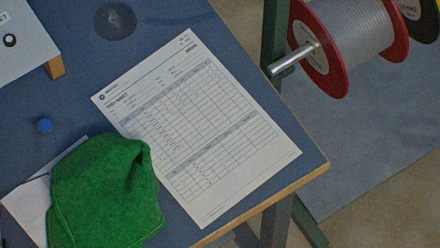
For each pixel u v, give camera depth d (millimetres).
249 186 1944
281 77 2310
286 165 1960
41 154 1967
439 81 2905
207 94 2010
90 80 2022
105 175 1898
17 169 1957
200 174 1952
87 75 2026
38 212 1926
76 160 1921
